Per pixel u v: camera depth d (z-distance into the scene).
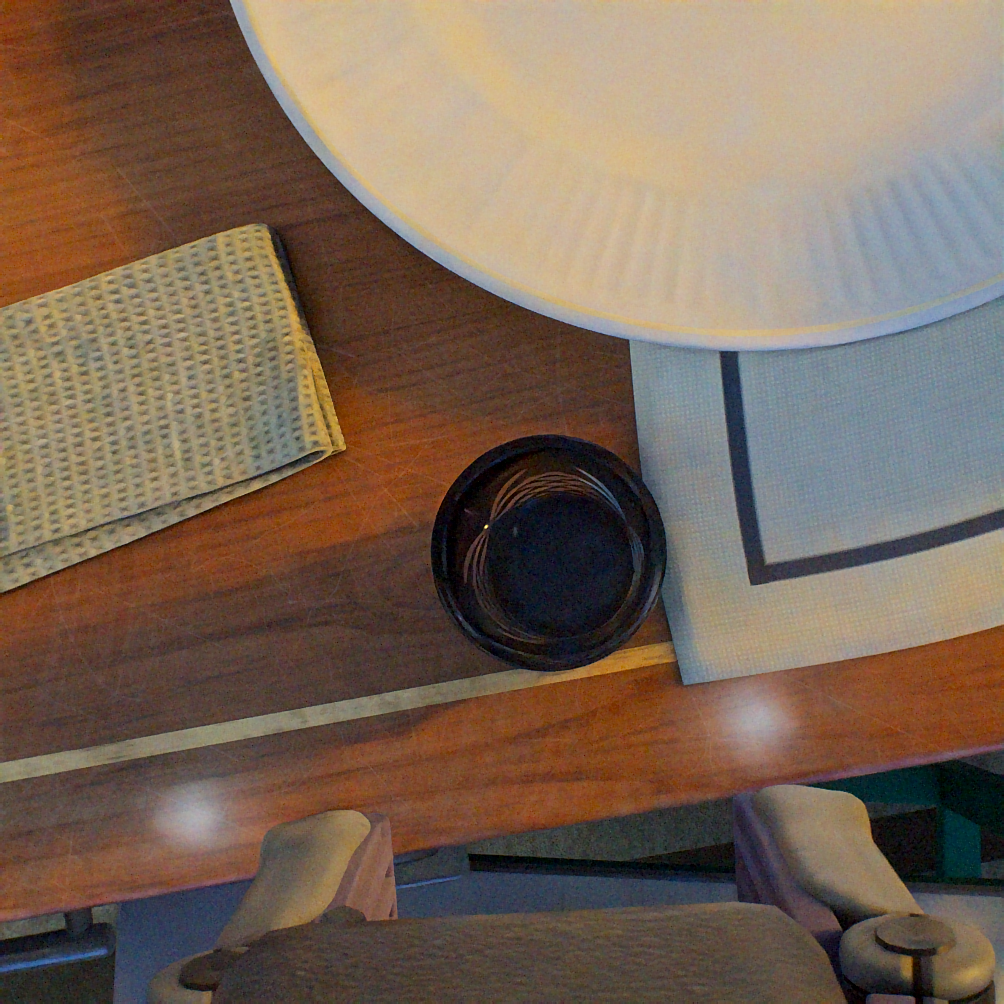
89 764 0.375
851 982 0.115
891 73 0.362
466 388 0.374
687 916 0.053
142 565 0.379
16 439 0.372
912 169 0.352
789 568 0.360
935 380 0.361
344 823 0.150
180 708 0.374
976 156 0.350
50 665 0.379
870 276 0.346
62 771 0.375
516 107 0.367
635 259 0.354
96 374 0.372
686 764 0.359
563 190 0.360
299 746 0.370
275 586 0.374
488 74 0.369
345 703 0.369
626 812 0.361
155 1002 0.115
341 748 0.369
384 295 0.379
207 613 0.376
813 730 0.357
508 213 0.358
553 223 0.358
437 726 0.367
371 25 0.369
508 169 0.361
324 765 0.369
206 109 0.389
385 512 0.373
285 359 0.363
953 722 0.353
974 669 0.354
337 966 0.051
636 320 0.348
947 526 0.357
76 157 0.392
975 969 0.110
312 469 0.376
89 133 0.392
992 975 0.112
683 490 0.365
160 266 0.371
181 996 0.115
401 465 0.374
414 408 0.375
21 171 0.393
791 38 0.365
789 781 0.357
